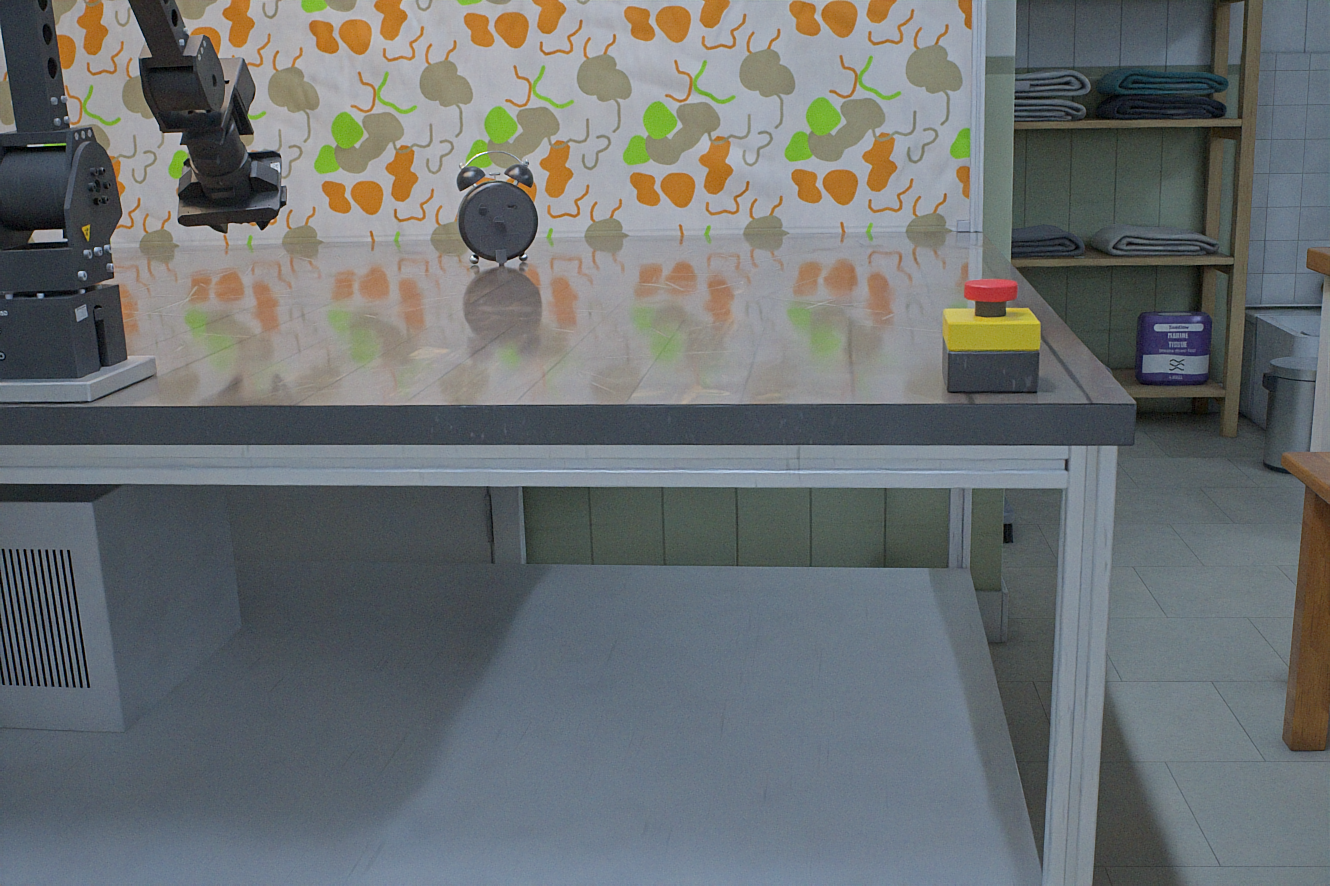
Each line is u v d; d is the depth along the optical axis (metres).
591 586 2.306
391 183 2.332
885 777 1.639
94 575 1.752
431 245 2.255
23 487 1.804
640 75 2.242
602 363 1.228
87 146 1.158
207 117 1.487
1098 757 1.106
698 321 1.435
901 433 1.048
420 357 1.283
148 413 1.114
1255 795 2.028
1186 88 3.879
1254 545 3.118
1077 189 4.251
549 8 2.232
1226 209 4.230
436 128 2.301
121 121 2.358
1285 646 2.558
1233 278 3.945
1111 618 2.723
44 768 1.711
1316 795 2.020
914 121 2.212
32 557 1.755
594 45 2.239
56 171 1.143
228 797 1.631
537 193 2.309
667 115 2.253
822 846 1.493
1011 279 1.680
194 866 1.482
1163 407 4.391
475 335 1.392
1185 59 4.131
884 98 2.208
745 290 1.645
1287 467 2.122
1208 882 1.811
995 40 2.365
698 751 1.719
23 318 1.137
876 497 2.583
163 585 1.912
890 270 1.788
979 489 2.563
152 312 1.624
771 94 2.227
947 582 2.276
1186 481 3.631
